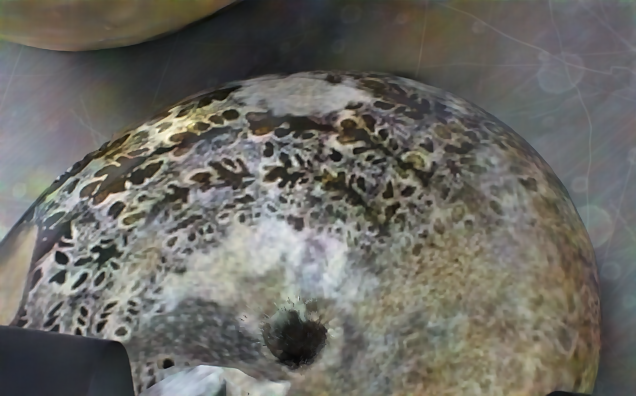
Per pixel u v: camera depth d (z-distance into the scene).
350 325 0.199
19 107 0.307
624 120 0.234
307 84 0.223
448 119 0.211
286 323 0.208
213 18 0.291
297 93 0.221
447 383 0.187
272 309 0.206
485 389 0.186
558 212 0.202
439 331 0.191
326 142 0.211
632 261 0.222
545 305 0.191
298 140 0.213
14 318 0.207
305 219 0.205
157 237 0.209
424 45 0.261
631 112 0.234
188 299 0.202
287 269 0.206
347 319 0.200
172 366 0.192
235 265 0.206
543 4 0.253
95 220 0.214
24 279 0.212
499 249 0.195
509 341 0.188
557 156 0.237
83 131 0.294
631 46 0.240
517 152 0.208
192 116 0.224
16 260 0.216
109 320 0.200
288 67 0.275
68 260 0.210
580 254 0.199
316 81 0.223
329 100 0.217
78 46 0.272
